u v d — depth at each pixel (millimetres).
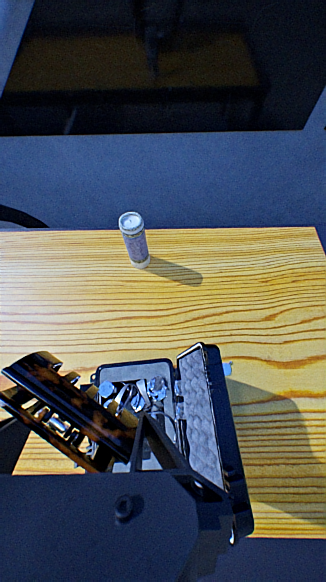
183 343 534
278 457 430
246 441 443
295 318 554
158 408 461
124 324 559
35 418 102
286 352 518
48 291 606
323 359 509
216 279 610
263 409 467
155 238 679
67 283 616
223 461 236
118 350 530
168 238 678
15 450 112
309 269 617
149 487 56
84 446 446
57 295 600
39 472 429
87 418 107
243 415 463
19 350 536
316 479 414
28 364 113
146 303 583
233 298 583
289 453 432
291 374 496
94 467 98
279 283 600
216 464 274
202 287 600
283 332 539
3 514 50
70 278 623
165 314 568
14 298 599
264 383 490
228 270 622
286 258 635
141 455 106
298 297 580
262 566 367
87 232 697
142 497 54
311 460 427
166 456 104
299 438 443
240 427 454
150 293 596
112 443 104
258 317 558
